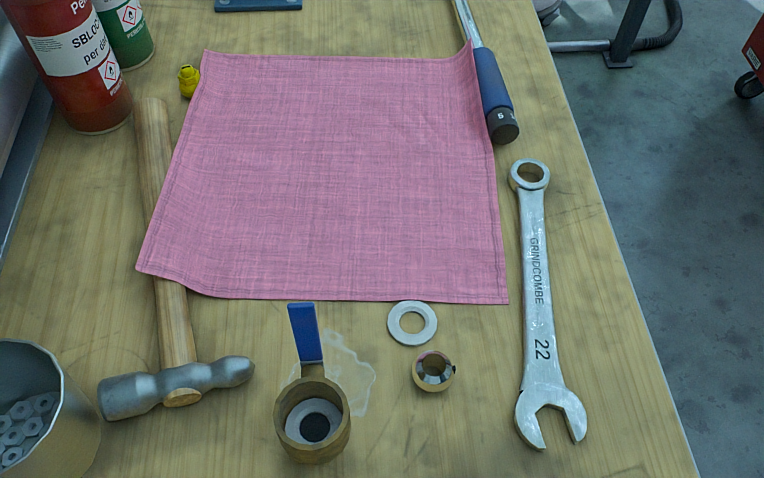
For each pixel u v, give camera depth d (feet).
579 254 1.712
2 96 1.762
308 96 2.045
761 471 4.218
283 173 1.853
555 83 2.113
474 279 1.653
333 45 2.207
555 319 1.595
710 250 5.259
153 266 1.549
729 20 7.100
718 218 5.457
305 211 1.775
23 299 1.600
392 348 1.540
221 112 1.995
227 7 2.287
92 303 1.597
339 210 1.779
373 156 1.898
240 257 1.679
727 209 5.516
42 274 1.644
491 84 1.949
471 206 1.796
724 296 5.002
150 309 1.590
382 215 1.772
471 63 2.033
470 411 1.452
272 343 1.542
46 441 1.168
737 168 5.799
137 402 1.367
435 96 2.056
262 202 1.791
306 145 1.919
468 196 1.818
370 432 1.420
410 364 1.517
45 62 1.704
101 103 1.854
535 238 1.701
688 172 5.759
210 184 1.822
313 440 1.328
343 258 1.686
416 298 1.605
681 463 1.393
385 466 1.377
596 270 1.683
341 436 1.247
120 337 1.544
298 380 1.295
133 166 1.865
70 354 1.516
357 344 1.545
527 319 1.563
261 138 1.933
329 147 1.916
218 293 1.610
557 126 1.995
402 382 1.490
